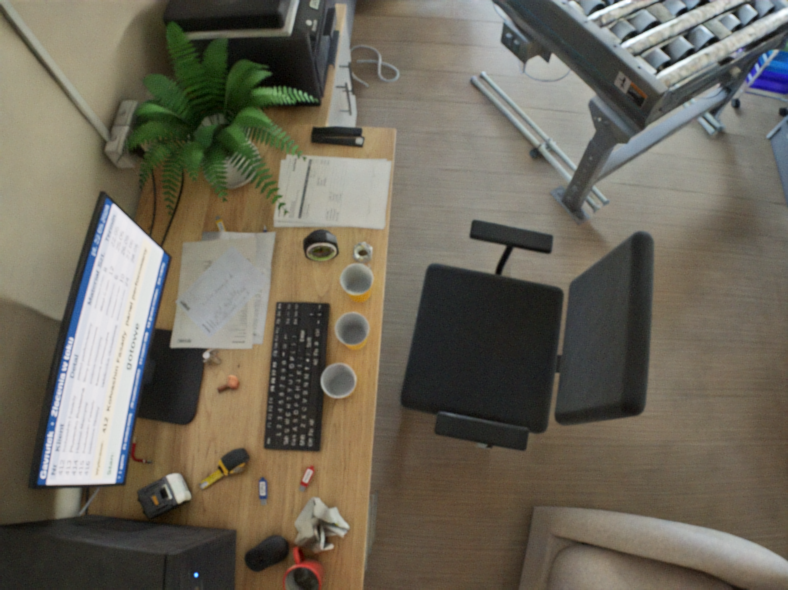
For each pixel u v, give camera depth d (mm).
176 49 1045
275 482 1142
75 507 1101
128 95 1247
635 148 2010
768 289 2060
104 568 755
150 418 1175
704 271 2088
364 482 1141
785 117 2148
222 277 1293
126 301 987
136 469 1148
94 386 889
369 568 1753
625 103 1593
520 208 2181
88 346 863
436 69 2419
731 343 1988
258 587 1069
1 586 736
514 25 1801
